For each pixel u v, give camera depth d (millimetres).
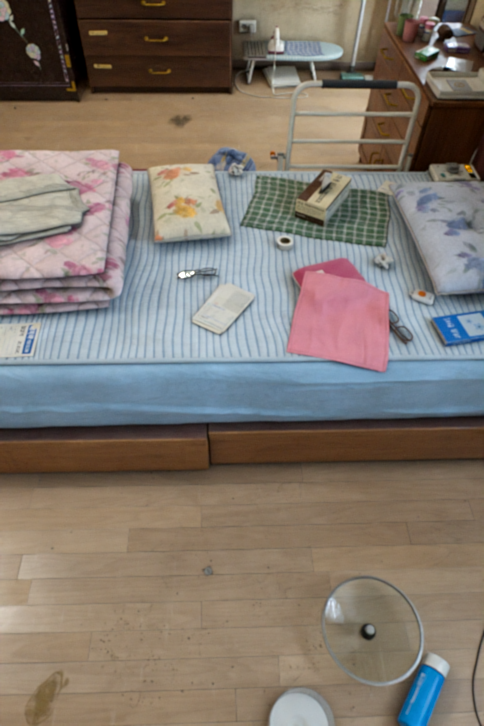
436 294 1571
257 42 3746
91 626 1457
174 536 1628
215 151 3147
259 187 1919
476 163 2088
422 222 1655
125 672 1387
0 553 1581
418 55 2235
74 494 1710
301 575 1559
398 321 1473
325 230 1759
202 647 1429
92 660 1403
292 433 1574
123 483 1739
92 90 3603
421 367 1412
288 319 1490
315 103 3596
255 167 2799
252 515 1677
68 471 1738
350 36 3798
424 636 1458
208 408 1487
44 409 1451
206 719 1323
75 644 1427
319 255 1676
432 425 1592
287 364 1398
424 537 1642
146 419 1527
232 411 1499
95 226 1478
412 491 1742
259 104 3567
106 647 1424
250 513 1681
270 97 3635
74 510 1675
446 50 2302
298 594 1524
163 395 1433
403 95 2281
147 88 3634
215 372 1390
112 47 3355
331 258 1668
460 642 1450
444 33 2349
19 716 1318
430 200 1703
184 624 1466
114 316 1482
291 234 1743
